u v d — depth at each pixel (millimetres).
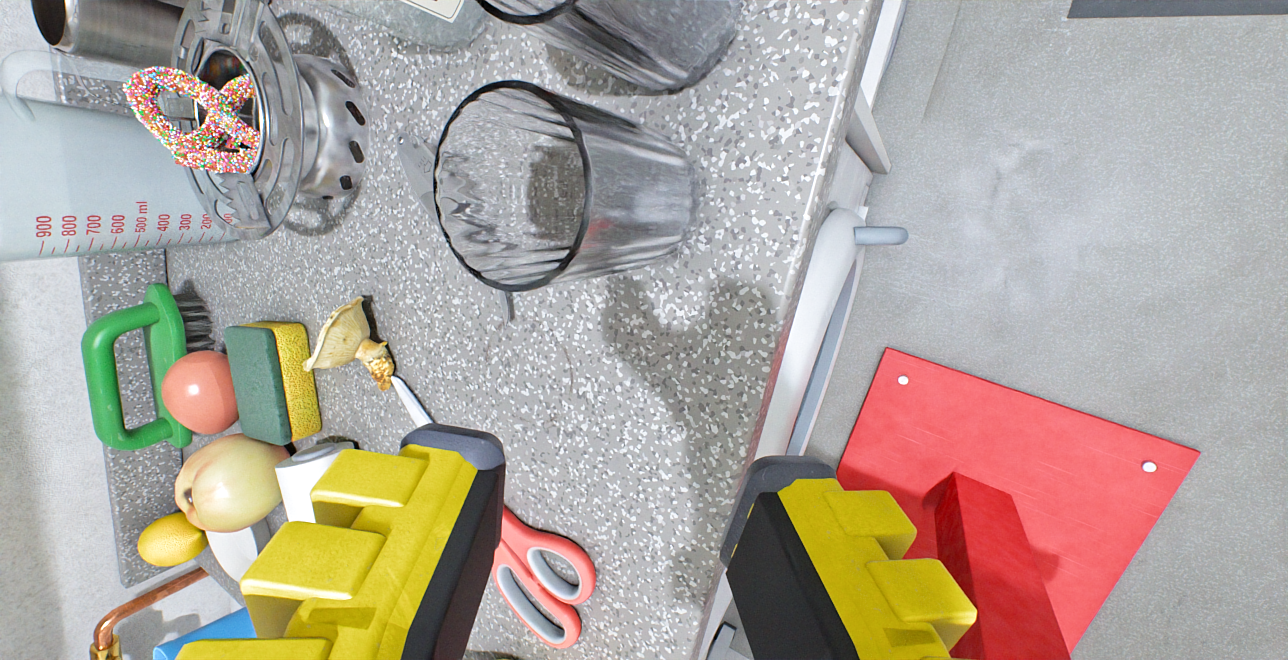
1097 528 904
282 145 284
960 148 918
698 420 254
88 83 431
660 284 251
